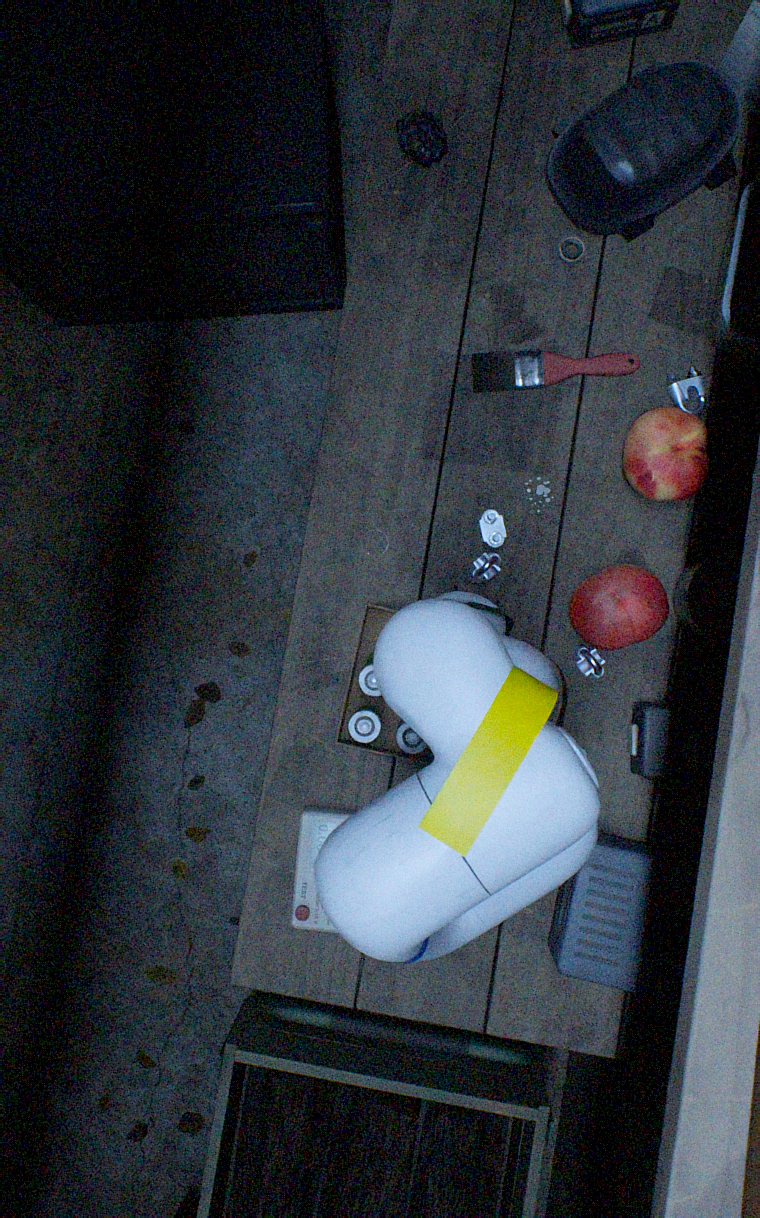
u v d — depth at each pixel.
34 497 1.814
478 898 0.487
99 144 1.409
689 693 0.929
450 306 0.972
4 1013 1.750
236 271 1.619
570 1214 1.494
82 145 1.410
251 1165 1.449
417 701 0.498
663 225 0.963
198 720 1.762
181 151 1.399
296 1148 1.385
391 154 0.987
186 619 1.779
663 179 0.915
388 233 0.981
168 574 1.787
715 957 0.434
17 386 1.832
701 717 0.882
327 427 0.972
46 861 1.765
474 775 0.477
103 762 1.770
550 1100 1.676
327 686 0.953
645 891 0.845
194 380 1.809
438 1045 1.140
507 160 0.978
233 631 1.771
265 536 1.779
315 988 0.934
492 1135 1.423
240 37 1.406
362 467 0.966
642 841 0.923
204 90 1.404
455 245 0.976
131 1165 1.716
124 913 1.748
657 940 0.884
